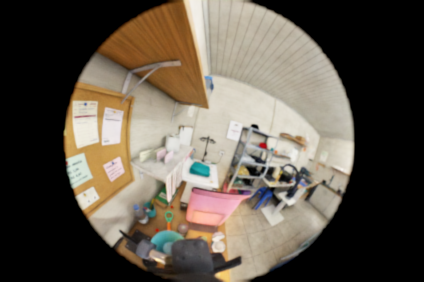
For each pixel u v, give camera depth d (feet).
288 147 4.779
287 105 4.104
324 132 3.045
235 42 1.471
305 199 3.335
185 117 2.933
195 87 0.923
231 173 5.314
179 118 2.418
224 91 4.360
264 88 3.845
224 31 1.071
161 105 1.334
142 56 0.277
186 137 3.570
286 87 2.619
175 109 1.972
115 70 0.247
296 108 3.733
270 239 1.361
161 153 1.178
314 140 4.415
